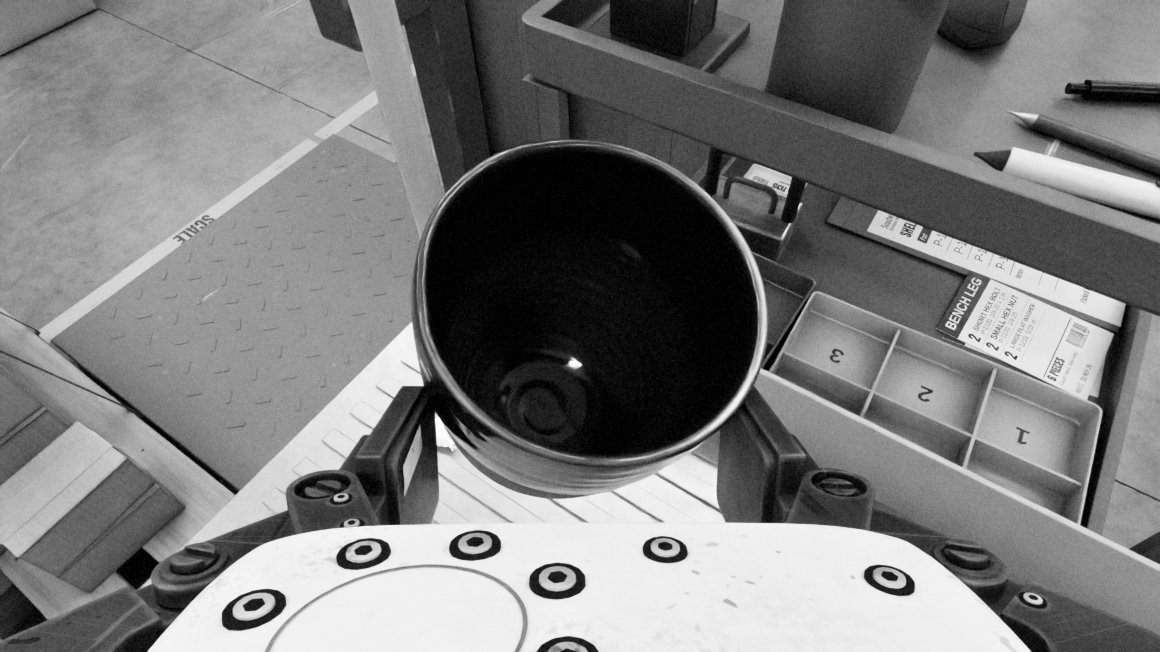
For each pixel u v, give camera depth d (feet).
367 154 5.480
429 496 0.520
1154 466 3.938
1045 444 2.138
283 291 4.631
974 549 0.359
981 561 0.348
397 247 4.849
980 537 1.295
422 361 0.483
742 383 0.496
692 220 0.575
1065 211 1.037
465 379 0.703
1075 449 2.122
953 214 1.145
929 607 0.257
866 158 1.167
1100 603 1.228
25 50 6.981
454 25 2.126
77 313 4.852
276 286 4.660
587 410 0.755
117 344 4.399
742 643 0.228
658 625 0.236
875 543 0.303
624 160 0.564
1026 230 1.092
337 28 1.848
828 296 2.391
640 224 0.613
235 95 6.403
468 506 1.441
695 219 0.572
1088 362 2.319
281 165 5.769
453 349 0.641
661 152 4.290
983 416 2.203
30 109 6.360
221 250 4.880
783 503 0.413
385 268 4.731
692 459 1.491
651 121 1.387
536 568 0.268
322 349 4.329
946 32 1.477
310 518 0.361
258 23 7.172
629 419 0.715
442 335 0.577
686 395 0.602
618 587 0.259
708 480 1.461
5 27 6.821
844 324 2.435
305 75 6.569
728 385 0.511
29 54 6.933
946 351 2.273
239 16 7.269
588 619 0.238
